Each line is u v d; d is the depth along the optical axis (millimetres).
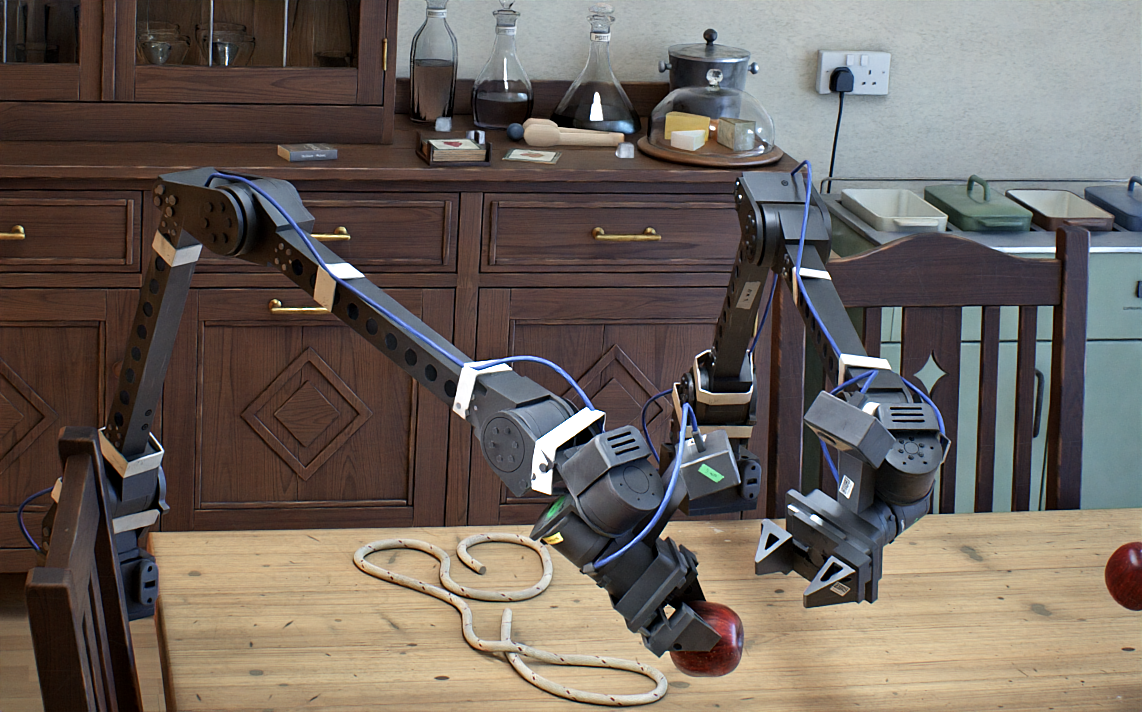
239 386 4332
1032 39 5009
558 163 4368
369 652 2526
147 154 4265
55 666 2060
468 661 2517
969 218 4649
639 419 4495
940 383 3076
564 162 4379
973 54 4990
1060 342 3099
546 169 4321
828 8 4908
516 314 4397
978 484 3095
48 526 2554
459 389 2131
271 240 2288
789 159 4505
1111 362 4630
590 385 4462
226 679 2440
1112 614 2723
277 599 2651
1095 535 2972
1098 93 5063
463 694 2437
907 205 4852
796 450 3028
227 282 4278
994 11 4980
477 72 4792
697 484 2034
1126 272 4601
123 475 2490
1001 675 2544
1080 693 2507
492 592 2678
